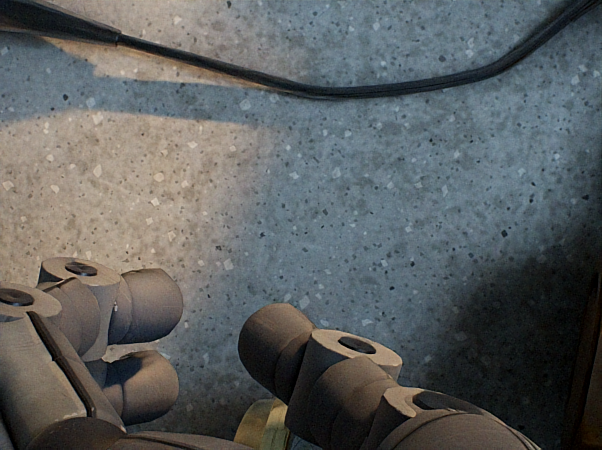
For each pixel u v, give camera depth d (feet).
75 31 1.369
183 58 1.364
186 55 1.363
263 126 1.375
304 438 0.740
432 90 1.331
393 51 1.344
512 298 1.334
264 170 1.378
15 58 1.427
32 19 1.369
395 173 1.350
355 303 1.366
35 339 0.624
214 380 1.401
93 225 1.419
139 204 1.407
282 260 1.379
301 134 1.368
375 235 1.358
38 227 1.432
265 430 1.105
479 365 1.344
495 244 1.334
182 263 1.401
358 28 1.350
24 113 1.428
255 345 0.797
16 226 1.437
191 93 1.389
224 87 1.381
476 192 1.335
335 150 1.362
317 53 1.360
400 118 1.346
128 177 1.408
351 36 1.351
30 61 1.423
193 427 1.409
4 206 1.439
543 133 1.318
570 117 1.312
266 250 1.382
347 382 0.702
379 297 1.361
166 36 1.391
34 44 1.421
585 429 1.098
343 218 1.364
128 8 1.398
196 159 1.392
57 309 0.669
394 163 1.350
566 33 1.307
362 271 1.363
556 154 1.317
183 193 1.397
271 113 1.373
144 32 1.395
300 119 1.367
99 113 1.411
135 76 1.400
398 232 1.353
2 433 0.562
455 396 1.351
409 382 1.360
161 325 0.785
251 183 1.381
